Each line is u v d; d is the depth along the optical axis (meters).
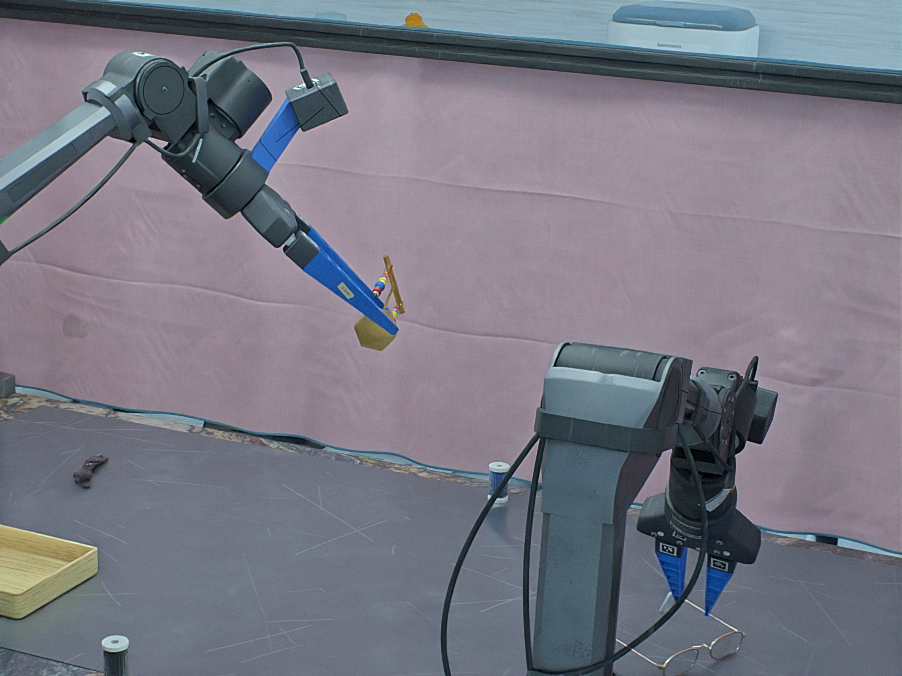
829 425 2.152
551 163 2.213
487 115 2.216
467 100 2.223
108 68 1.642
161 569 2.025
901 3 2.626
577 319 2.248
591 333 2.242
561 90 2.184
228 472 2.319
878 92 1.987
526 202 2.236
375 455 2.561
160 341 2.499
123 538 2.104
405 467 2.362
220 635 1.873
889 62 2.653
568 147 2.199
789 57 2.704
